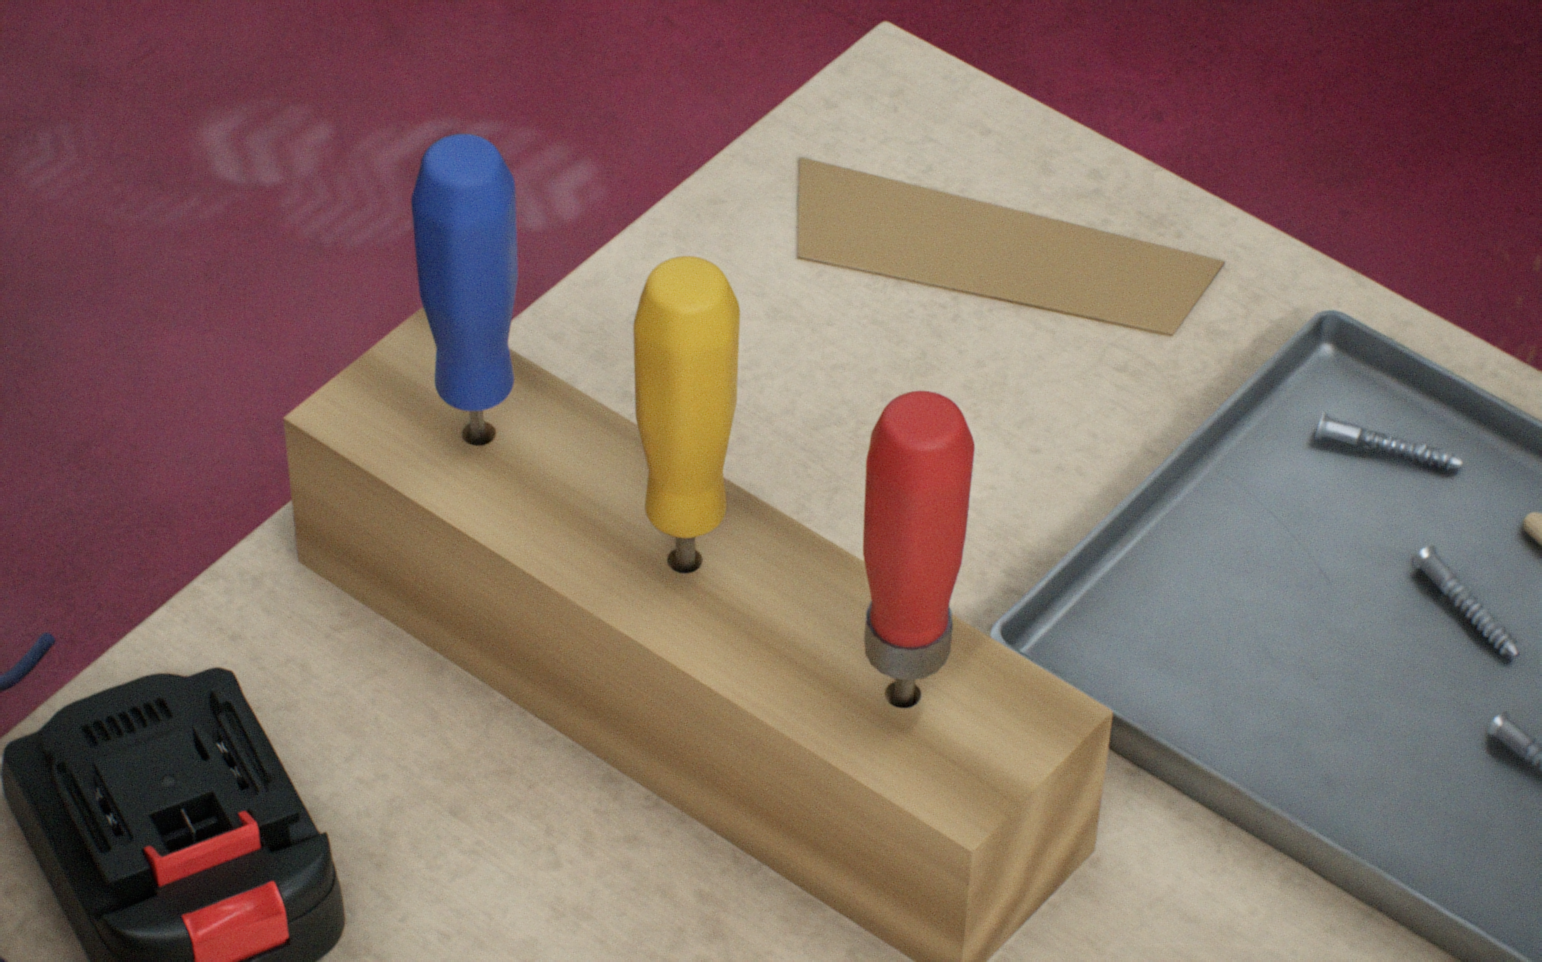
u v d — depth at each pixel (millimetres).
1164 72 2687
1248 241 1482
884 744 1231
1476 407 1410
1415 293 2550
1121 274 1467
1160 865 1289
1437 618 1356
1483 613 1348
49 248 2561
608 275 1466
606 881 1282
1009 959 1263
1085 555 1358
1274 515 1387
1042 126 1523
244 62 2682
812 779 1238
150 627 1350
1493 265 2568
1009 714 1239
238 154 2622
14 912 1269
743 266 1470
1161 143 2640
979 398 1427
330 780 1307
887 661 1214
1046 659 1342
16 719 2301
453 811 1300
